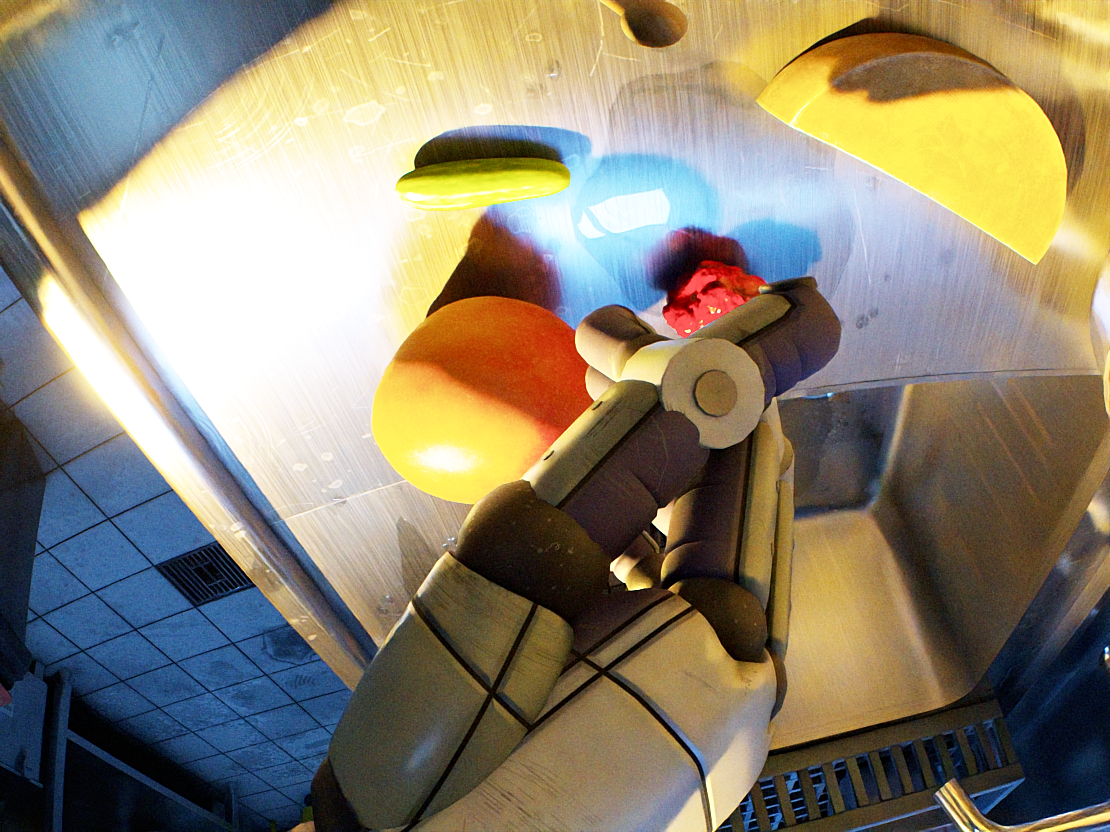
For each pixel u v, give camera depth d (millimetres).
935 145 179
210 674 2073
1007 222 210
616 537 108
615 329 141
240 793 2884
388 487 353
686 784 115
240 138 170
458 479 249
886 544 859
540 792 106
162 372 253
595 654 109
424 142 193
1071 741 818
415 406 230
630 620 110
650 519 111
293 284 235
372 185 205
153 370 250
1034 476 521
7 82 104
